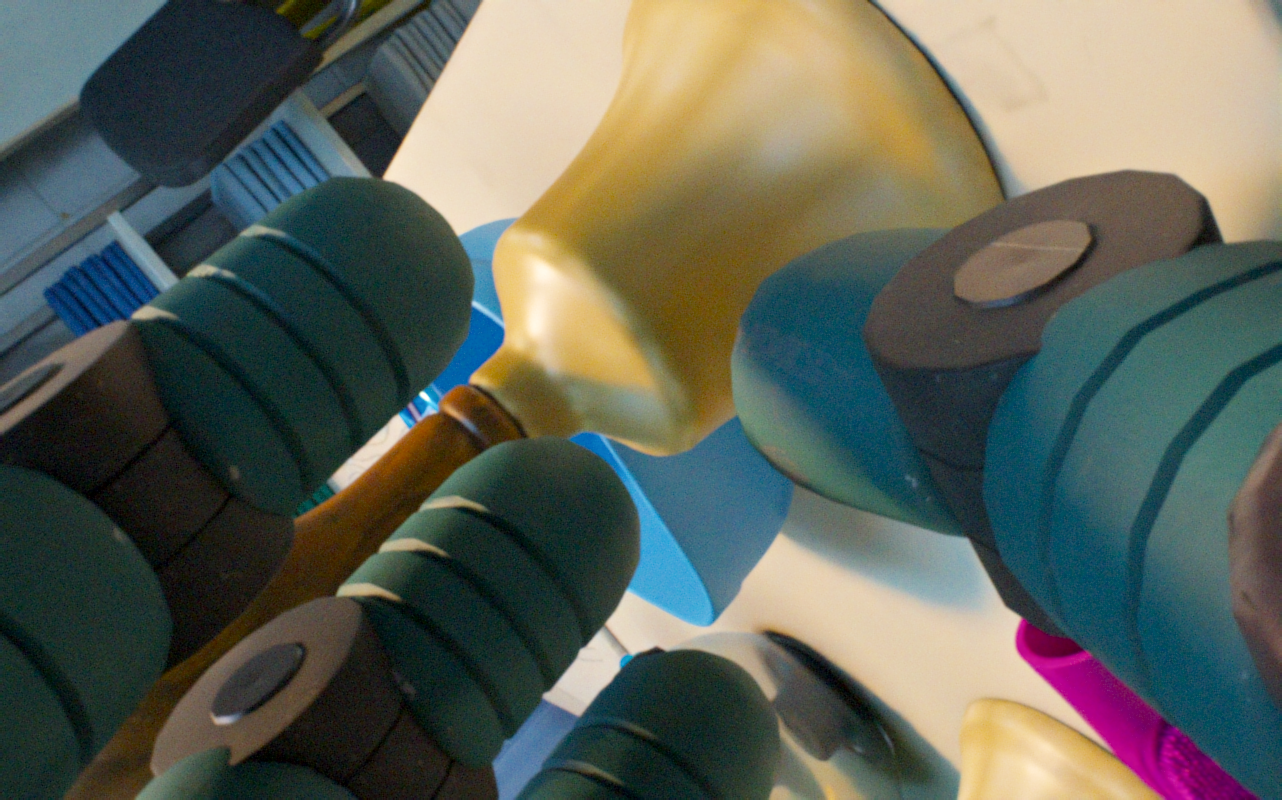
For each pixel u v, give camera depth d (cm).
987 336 10.5
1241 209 15.4
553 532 14.2
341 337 12.5
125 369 11.3
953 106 17.8
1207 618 7.7
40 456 10.6
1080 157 16.8
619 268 18.0
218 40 199.4
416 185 38.7
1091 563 8.9
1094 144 16.5
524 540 14.0
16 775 9.5
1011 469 9.8
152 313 12.2
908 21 17.6
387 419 13.4
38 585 10.0
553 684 14.5
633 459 25.4
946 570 28.7
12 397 11.4
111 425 11.0
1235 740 7.8
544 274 18.5
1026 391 9.8
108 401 11.0
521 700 13.8
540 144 29.7
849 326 12.6
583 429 19.6
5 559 9.9
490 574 13.7
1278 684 6.6
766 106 18.3
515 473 14.5
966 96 17.7
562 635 14.1
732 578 27.5
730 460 26.9
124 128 196.0
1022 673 29.4
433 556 13.9
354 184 13.4
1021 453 9.7
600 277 18.0
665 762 15.4
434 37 235.3
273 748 11.9
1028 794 29.7
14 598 9.8
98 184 244.8
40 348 238.6
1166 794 23.2
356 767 12.3
